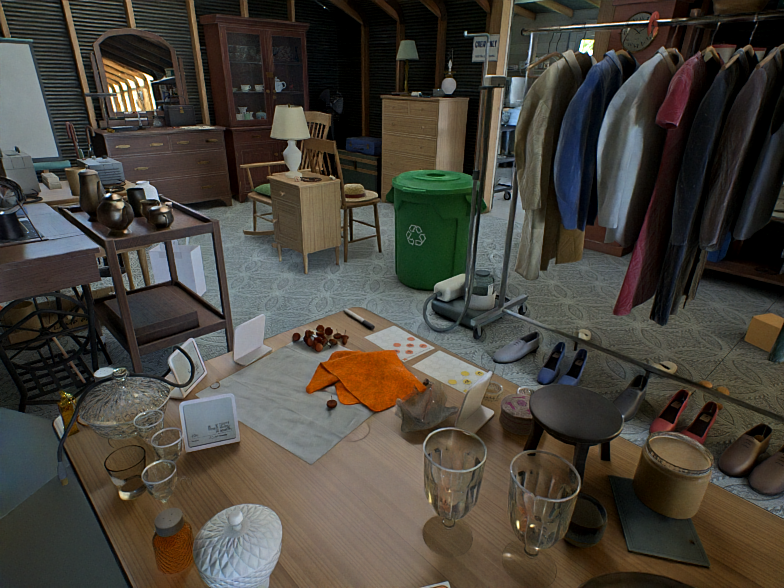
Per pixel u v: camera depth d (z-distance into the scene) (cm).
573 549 69.9
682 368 252.4
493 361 255.0
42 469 115.0
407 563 67.3
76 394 204.0
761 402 227.4
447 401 100.7
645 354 264.4
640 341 277.4
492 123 493.4
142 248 278.0
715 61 193.3
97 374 93.9
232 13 539.1
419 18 532.5
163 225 206.6
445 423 94.3
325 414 96.1
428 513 75.0
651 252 204.4
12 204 175.0
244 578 56.5
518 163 221.8
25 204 237.8
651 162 206.4
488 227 483.2
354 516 74.2
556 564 67.7
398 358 112.3
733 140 165.2
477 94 505.1
